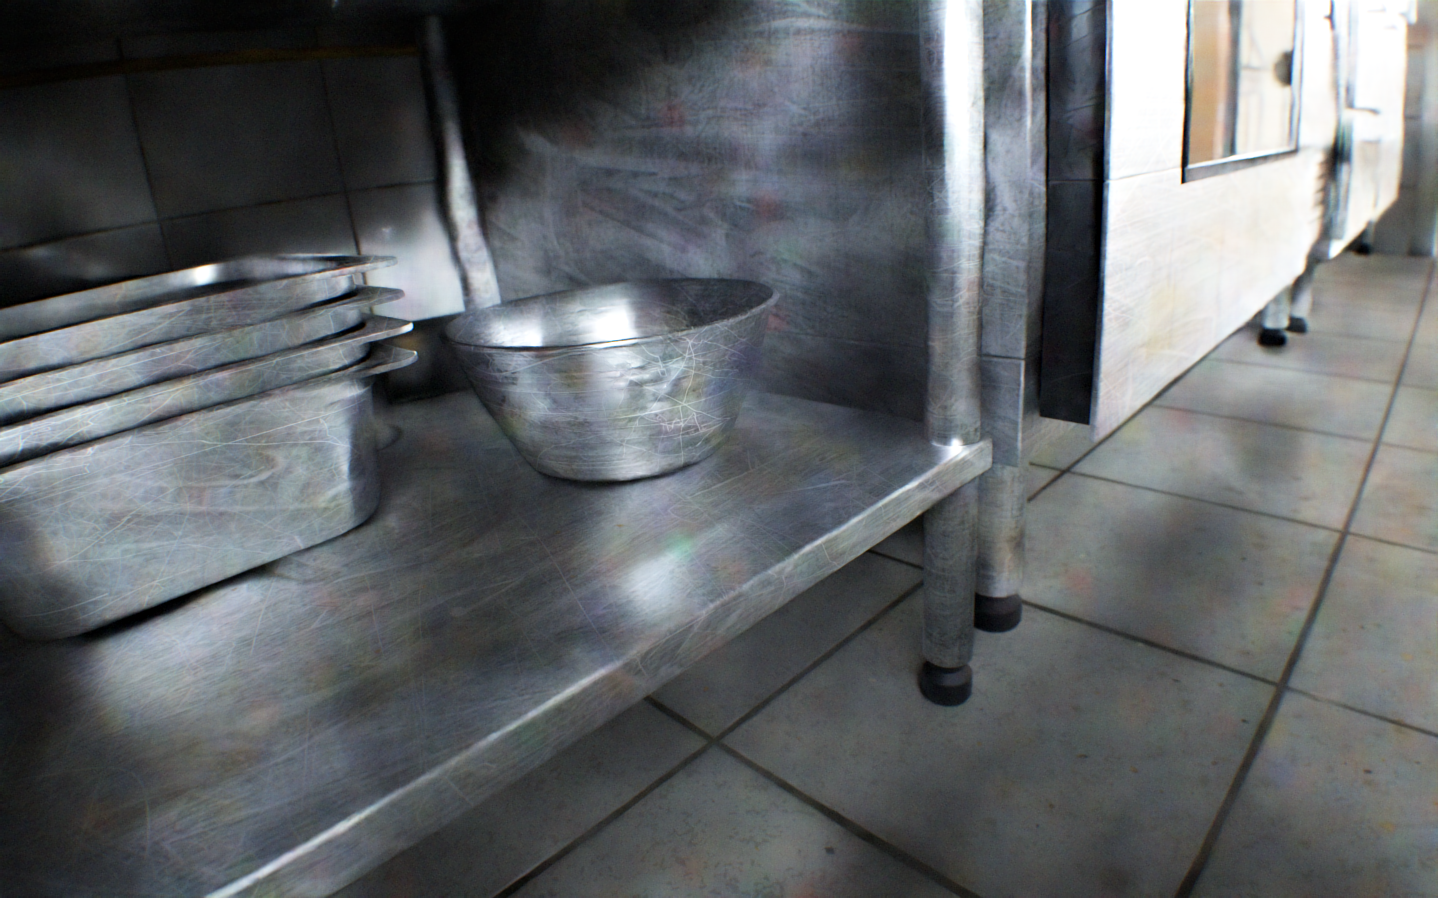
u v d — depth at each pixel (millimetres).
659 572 387
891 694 596
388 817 259
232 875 228
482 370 463
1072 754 517
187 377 363
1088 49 456
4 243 656
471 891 459
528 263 939
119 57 690
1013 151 490
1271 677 558
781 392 703
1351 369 1197
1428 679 525
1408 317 1468
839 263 615
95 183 701
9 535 333
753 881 451
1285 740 498
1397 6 1663
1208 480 880
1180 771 488
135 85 706
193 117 750
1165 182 535
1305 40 833
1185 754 501
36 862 231
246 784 267
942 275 469
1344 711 512
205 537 397
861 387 637
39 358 324
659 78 691
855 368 635
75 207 693
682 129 690
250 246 816
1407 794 434
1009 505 612
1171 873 418
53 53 649
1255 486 852
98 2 531
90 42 669
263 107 795
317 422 424
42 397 328
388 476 552
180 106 739
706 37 638
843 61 556
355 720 299
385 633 357
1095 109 465
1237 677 564
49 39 595
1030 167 487
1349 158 1237
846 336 632
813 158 601
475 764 280
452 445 603
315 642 354
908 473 471
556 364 435
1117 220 480
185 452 379
